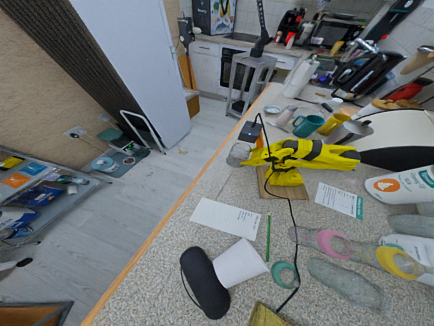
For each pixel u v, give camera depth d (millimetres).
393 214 387
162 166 1430
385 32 1119
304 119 499
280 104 712
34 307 757
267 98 742
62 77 866
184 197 377
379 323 255
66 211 1111
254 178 430
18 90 747
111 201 1181
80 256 944
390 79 800
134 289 263
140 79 821
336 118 548
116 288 261
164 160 1478
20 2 530
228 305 236
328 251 226
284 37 1532
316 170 464
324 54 1334
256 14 1496
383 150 408
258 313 238
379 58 581
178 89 1163
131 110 1012
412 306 273
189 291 265
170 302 255
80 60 711
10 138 807
